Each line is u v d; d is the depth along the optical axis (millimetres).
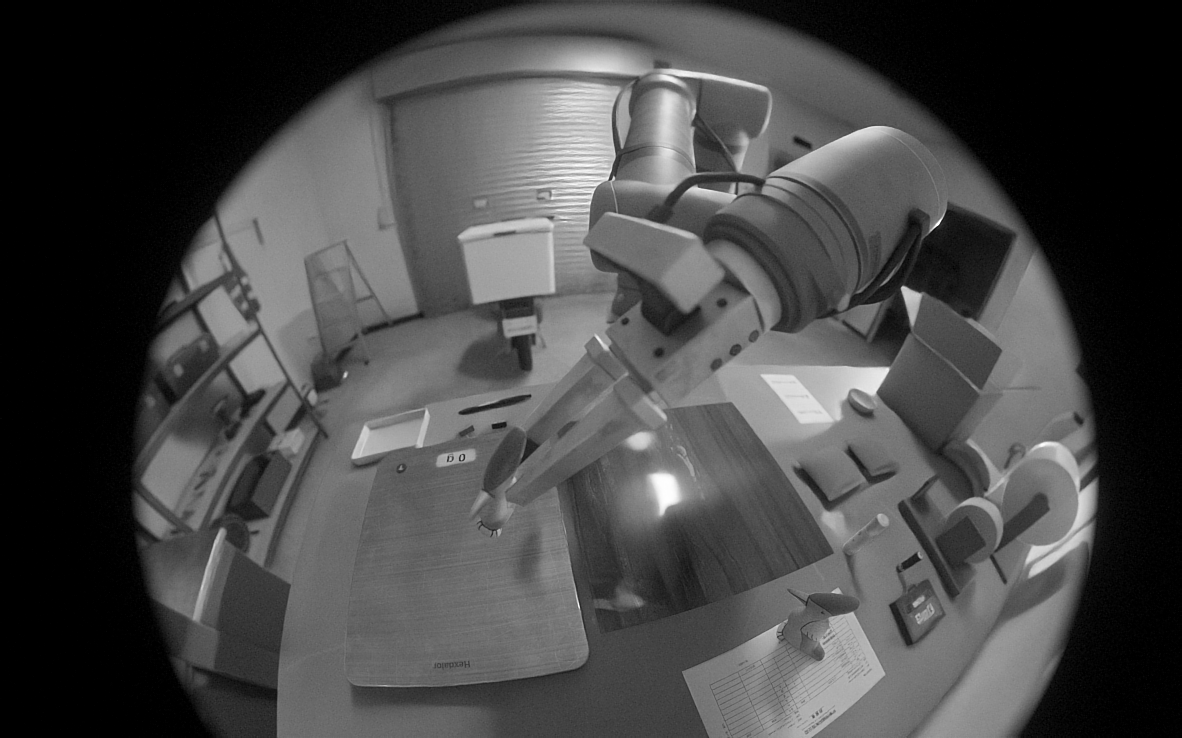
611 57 1134
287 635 238
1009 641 219
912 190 84
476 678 236
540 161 2029
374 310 2672
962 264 3207
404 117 1232
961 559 291
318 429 1556
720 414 538
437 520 345
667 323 153
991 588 290
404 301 2748
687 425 513
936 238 3051
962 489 447
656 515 398
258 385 1302
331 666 232
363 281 2369
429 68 841
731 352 166
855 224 103
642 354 166
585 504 405
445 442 431
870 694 234
